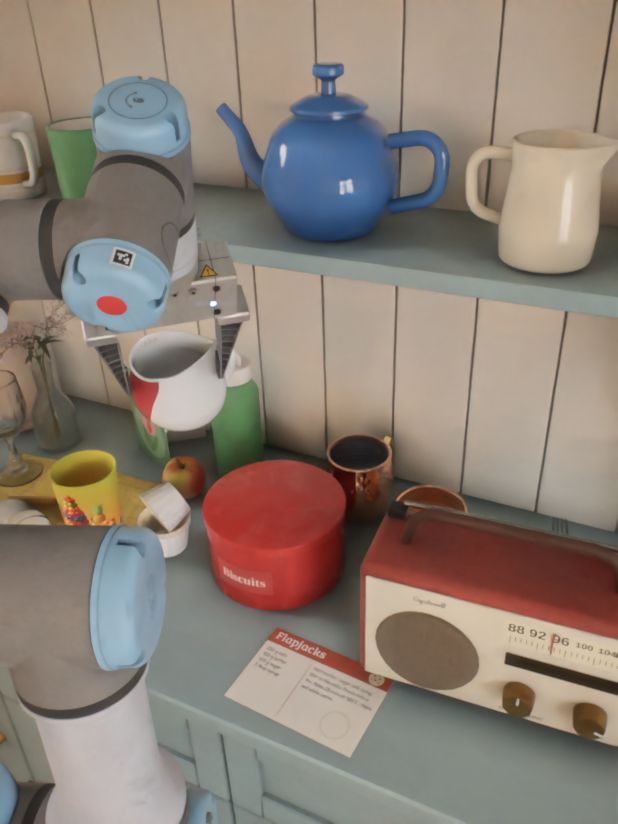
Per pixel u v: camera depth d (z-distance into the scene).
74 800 0.448
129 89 0.488
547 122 0.774
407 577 0.704
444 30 0.774
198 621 0.874
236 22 0.867
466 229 0.800
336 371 1.049
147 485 1.098
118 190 0.459
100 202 0.456
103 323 0.466
